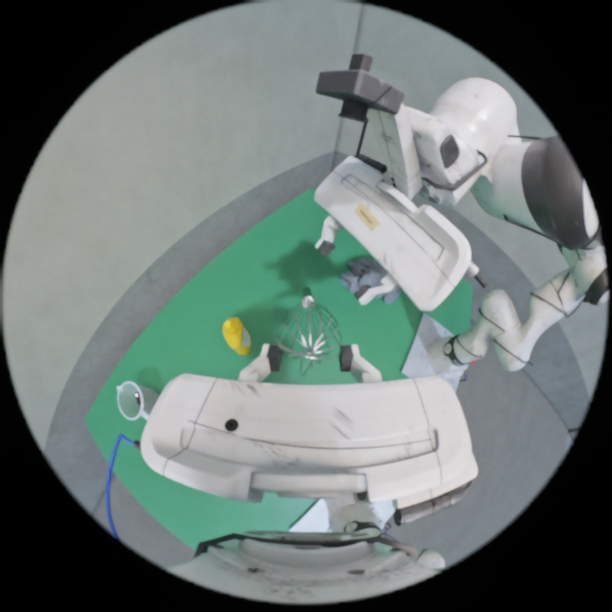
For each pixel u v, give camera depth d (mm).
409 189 134
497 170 92
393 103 56
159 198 491
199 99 332
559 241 51
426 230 138
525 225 93
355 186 185
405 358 648
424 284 142
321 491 51
